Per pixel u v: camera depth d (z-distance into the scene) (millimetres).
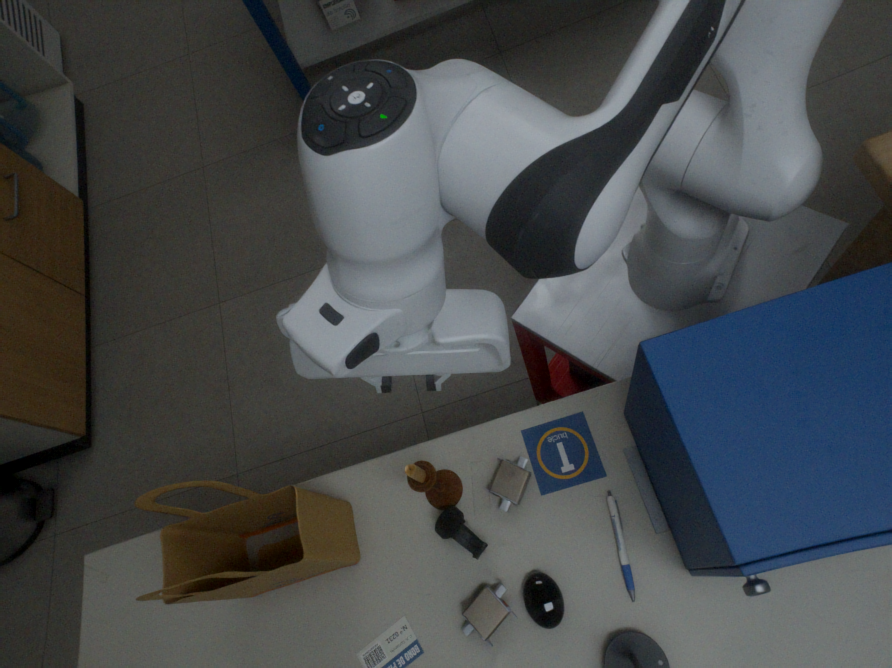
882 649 738
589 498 859
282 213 2136
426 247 405
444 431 1720
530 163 357
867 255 671
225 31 2538
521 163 359
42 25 2618
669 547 816
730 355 594
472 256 1906
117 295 2164
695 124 704
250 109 2350
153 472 1880
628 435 878
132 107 2495
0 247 1806
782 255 1020
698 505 598
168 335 2054
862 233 667
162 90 2494
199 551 832
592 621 805
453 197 401
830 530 525
